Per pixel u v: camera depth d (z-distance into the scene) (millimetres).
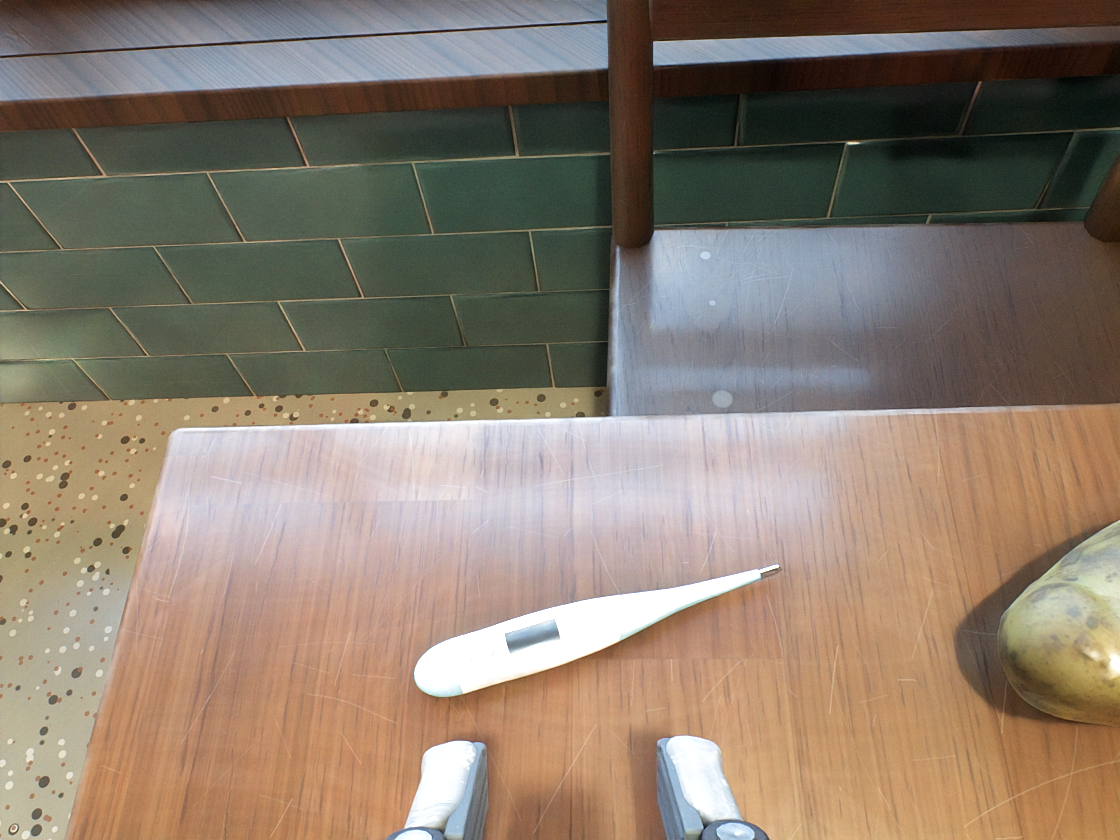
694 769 188
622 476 325
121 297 1077
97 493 1208
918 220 946
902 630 290
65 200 940
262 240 988
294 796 280
